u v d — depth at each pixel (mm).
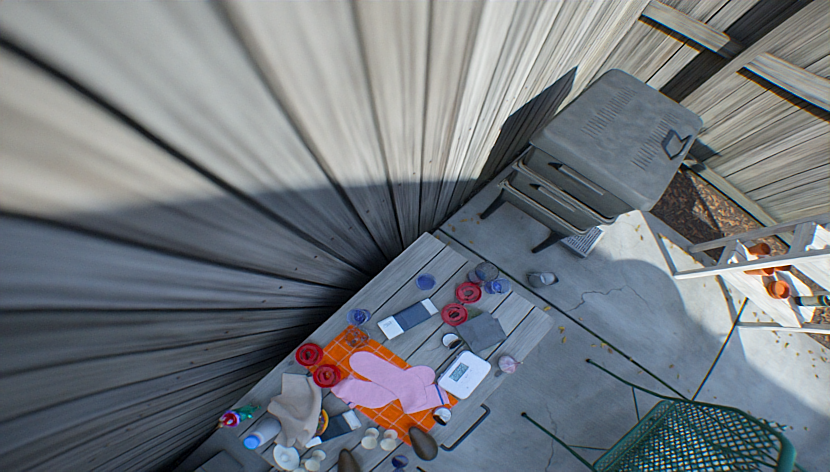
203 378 592
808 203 1205
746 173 1343
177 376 477
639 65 1279
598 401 1186
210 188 248
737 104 1105
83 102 120
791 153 1098
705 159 1468
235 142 231
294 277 618
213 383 675
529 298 1330
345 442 642
